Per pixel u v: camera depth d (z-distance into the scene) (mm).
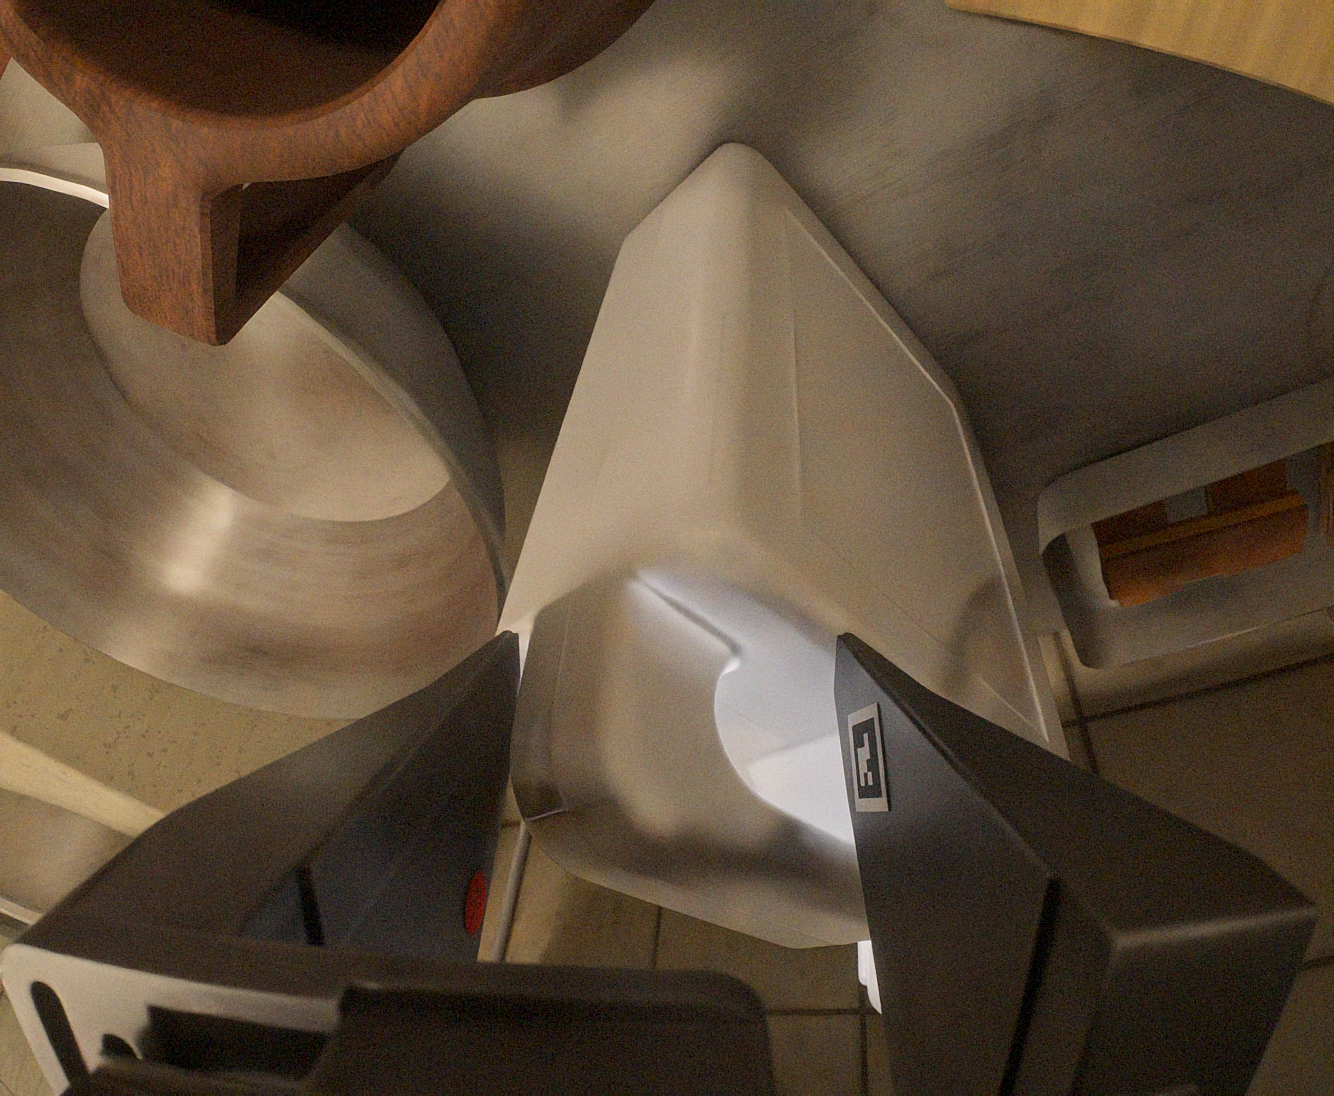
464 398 260
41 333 313
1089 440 325
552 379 335
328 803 67
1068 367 297
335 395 353
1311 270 246
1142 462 311
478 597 353
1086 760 382
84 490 364
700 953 449
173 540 399
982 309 283
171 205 108
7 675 364
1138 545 334
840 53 220
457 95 91
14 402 319
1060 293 273
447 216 279
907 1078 83
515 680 123
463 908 95
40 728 370
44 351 320
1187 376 291
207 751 452
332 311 200
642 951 475
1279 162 219
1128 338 283
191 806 65
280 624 413
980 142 235
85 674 402
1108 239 253
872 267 276
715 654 122
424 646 379
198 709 456
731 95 235
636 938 484
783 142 245
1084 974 51
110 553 378
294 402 359
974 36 210
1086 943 51
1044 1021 56
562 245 284
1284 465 296
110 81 93
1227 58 190
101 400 359
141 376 355
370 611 410
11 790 442
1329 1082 223
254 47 123
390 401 208
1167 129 220
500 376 337
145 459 386
